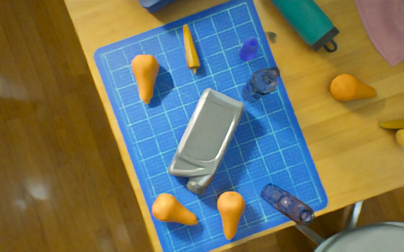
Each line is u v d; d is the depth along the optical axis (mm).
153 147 845
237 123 794
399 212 1752
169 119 848
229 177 843
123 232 1745
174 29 857
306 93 854
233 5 859
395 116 852
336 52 858
